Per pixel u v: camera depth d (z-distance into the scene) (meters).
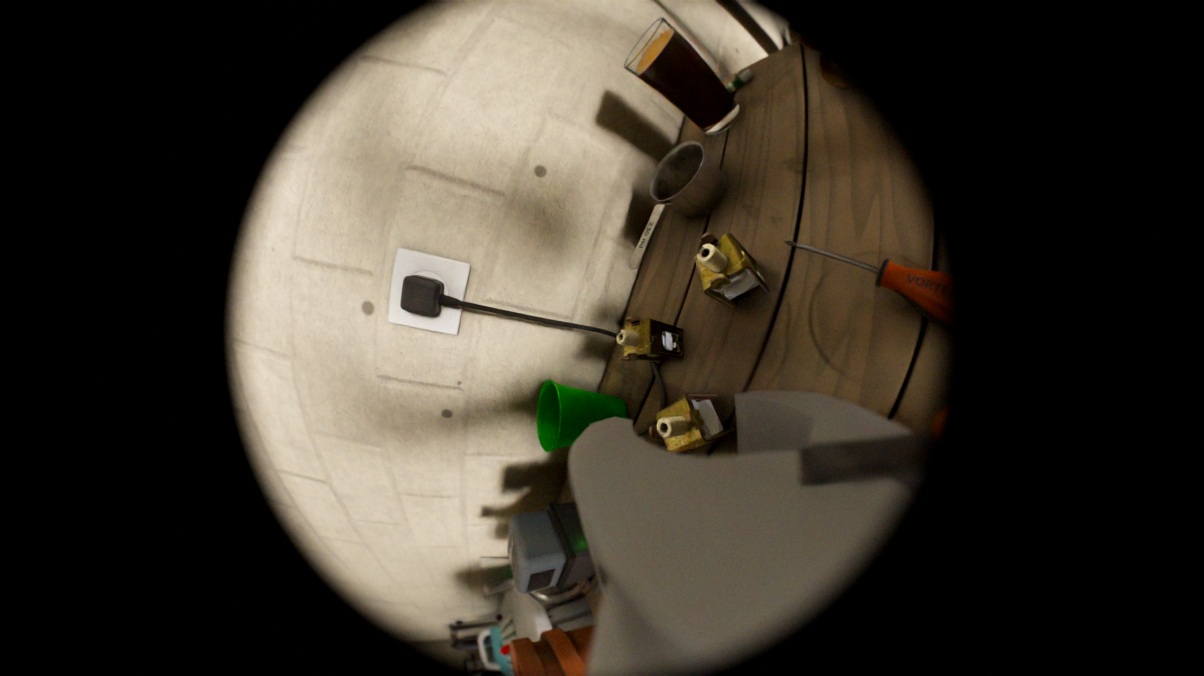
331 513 0.176
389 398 0.203
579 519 0.196
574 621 0.740
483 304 0.229
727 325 0.169
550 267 0.249
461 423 0.257
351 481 0.192
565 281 0.263
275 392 0.118
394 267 0.165
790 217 0.123
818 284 0.105
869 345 0.072
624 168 0.245
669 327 0.200
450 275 0.194
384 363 0.192
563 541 0.162
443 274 0.190
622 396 0.279
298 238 0.107
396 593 0.290
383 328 0.183
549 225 0.233
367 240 0.150
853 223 0.081
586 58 0.167
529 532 0.165
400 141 0.131
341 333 0.159
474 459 0.282
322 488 0.166
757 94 0.134
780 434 0.057
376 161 0.127
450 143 0.156
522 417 0.296
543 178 0.211
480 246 0.208
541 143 0.195
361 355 0.176
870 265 0.068
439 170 0.162
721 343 0.171
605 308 0.300
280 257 0.100
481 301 0.227
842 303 0.089
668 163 0.208
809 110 0.091
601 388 0.327
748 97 0.145
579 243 0.255
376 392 0.194
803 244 0.107
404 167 0.144
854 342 0.081
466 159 0.170
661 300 0.249
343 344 0.163
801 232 0.116
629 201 0.264
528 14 0.113
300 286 0.121
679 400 0.140
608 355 0.328
